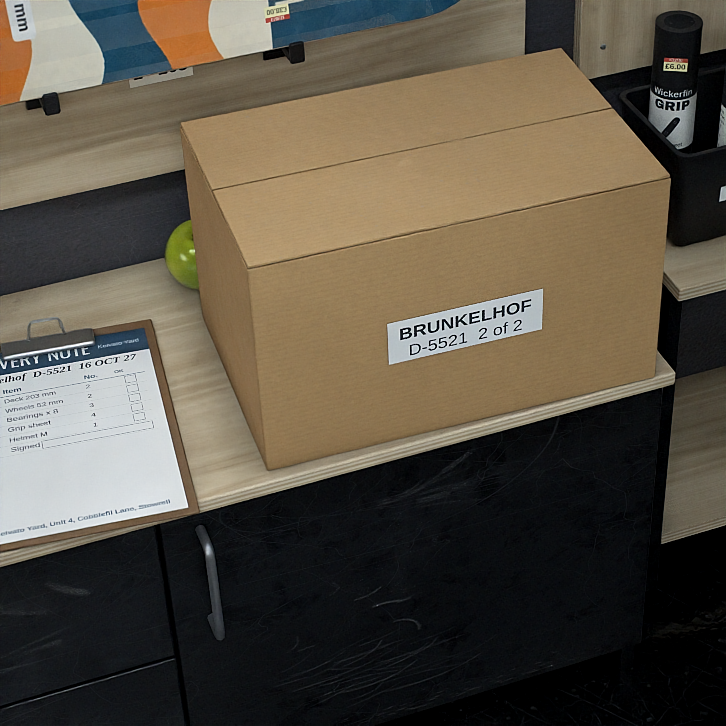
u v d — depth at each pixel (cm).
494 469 187.8
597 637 210.8
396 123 178.7
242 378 178.0
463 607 199.2
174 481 174.8
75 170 193.1
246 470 176.3
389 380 173.9
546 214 167.6
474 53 202.0
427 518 188.7
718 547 235.4
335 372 171.1
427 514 188.4
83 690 186.1
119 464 177.1
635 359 182.6
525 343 176.5
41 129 188.7
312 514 182.5
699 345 245.5
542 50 207.3
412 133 177.1
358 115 180.2
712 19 210.8
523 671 209.8
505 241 168.0
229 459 177.7
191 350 191.8
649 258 174.9
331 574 188.7
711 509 227.1
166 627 184.8
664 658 220.8
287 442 174.5
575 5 204.9
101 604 179.7
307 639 193.4
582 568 202.4
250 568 184.0
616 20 206.1
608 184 168.6
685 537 237.1
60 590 176.6
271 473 175.8
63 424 182.3
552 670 211.6
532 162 172.1
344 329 168.3
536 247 169.6
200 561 180.9
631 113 203.4
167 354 191.4
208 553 175.6
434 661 203.0
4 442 180.4
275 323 165.3
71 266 202.4
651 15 207.4
